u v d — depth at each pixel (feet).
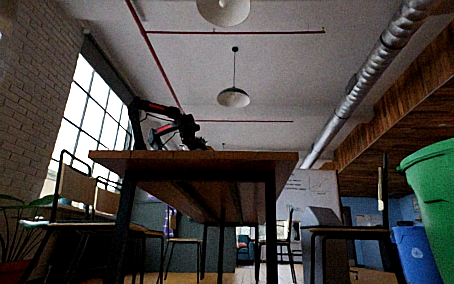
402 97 16.184
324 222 10.398
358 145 22.326
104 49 14.571
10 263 7.939
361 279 15.744
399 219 36.884
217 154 4.217
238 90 12.837
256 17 11.502
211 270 16.389
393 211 37.239
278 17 11.483
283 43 14.103
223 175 4.757
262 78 16.901
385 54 11.854
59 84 11.296
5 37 9.343
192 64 15.830
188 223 17.332
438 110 15.374
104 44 14.586
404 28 10.570
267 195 4.618
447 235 3.453
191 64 15.833
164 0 10.928
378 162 23.863
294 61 15.382
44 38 10.689
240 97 13.970
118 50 14.982
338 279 9.879
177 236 17.090
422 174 3.722
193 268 16.455
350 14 11.329
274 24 12.976
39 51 10.416
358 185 31.811
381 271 27.468
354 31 13.338
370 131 20.210
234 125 23.275
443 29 13.370
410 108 15.412
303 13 11.286
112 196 7.610
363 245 31.338
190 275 14.335
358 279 15.598
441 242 3.540
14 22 9.639
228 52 14.804
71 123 12.517
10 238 9.521
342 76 16.615
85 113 13.442
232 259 16.555
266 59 15.260
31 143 10.030
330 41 13.946
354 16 11.421
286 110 19.759
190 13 11.413
